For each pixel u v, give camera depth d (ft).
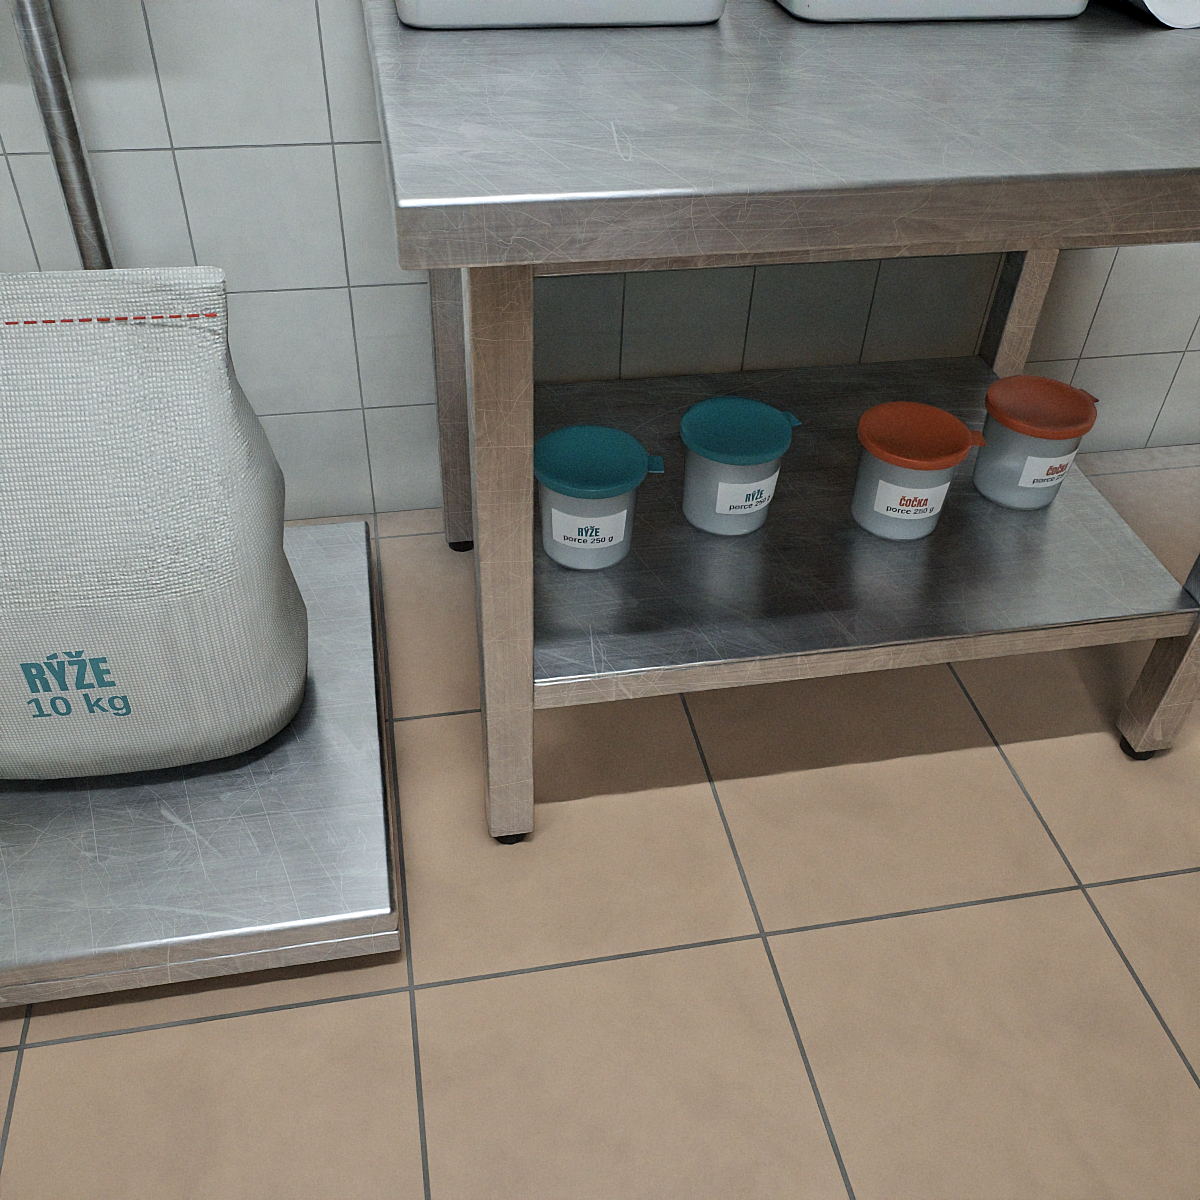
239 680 3.052
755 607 3.274
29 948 2.839
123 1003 3.018
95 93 3.449
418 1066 2.916
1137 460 5.124
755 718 3.863
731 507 3.421
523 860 3.400
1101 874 3.432
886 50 2.730
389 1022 3.003
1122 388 4.945
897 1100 2.891
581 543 3.281
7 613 2.737
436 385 3.965
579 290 4.168
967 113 2.407
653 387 4.166
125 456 2.666
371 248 3.921
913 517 3.449
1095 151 2.262
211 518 2.776
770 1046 2.988
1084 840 3.525
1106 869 3.446
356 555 4.029
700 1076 2.921
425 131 2.222
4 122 3.455
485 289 2.243
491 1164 2.741
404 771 3.640
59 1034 2.948
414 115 2.287
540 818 3.519
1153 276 4.595
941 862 3.445
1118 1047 3.018
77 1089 2.843
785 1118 2.848
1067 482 3.798
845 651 3.175
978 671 4.071
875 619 3.252
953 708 3.929
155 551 2.741
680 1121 2.833
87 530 2.696
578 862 3.401
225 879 3.008
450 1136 2.787
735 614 3.249
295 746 3.359
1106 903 3.355
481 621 2.820
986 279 4.459
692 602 3.281
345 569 3.970
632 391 4.140
